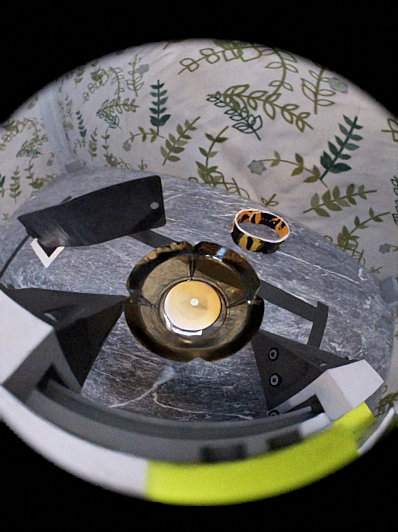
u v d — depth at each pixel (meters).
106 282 0.135
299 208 0.176
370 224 0.120
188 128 0.137
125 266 0.145
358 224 0.134
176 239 0.164
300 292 0.146
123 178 0.228
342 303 0.143
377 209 0.098
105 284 0.134
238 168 0.170
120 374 0.097
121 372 0.098
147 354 0.109
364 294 0.152
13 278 0.118
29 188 0.198
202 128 0.132
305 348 0.062
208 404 0.091
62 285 0.127
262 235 0.178
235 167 0.171
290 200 0.174
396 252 0.109
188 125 0.132
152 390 0.094
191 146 0.164
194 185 0.220
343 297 0.147
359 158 0.069
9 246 0.142
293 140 0.101
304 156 0.112
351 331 0.125
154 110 0.115
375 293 0.155
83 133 0.165
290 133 0.095
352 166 0.083
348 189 0.110
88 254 0.148
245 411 0.088
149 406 0.086
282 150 0.120
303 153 0.109
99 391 0.085
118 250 0.153
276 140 0.112
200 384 0.101
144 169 0.233
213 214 0.188
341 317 0.134
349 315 0.135
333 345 0.118
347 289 0.153
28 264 0.132
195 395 0.095
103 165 0.253
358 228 0.138
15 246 0.143
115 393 0.087
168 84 0.069
